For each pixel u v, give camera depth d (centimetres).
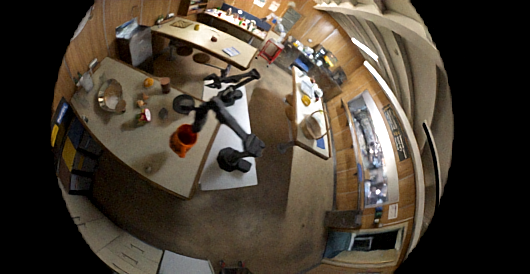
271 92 267.9
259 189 162.4
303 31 266.7
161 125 70.5
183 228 94.4
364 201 151.4
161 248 64.9
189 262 63.1
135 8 43.3
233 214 130.6
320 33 252.6
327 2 116.9
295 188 192.0
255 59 302.1
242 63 141.6
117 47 60.0
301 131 140.0
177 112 72.8
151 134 64.5
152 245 60.6
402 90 92.3
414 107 63.9
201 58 153.3
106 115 45.7
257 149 61.5
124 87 60.4
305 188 202.5
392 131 145.7
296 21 245.2
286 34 266.8
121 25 42.9
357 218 129.0
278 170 191.3
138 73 71.1
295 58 302.8
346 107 307.1
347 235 206.1
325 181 239.4
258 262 104.9
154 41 126.7
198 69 197.8
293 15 214.9
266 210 152.2
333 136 323.0
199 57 152.3
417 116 59.7
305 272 103.5
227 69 178.4
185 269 47.9
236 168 95.8
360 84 271.4
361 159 207.9
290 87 323.0
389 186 114.4
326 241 167.5
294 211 171.0
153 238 67.2
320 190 220.0
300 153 232.7
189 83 177.6
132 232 54.1
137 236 55.4
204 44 125.7
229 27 273.8
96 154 58.4
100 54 37.6
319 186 223.1
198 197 121.5
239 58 143.8
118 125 51.2
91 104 35.5
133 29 63.9
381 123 182.4
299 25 254.4
